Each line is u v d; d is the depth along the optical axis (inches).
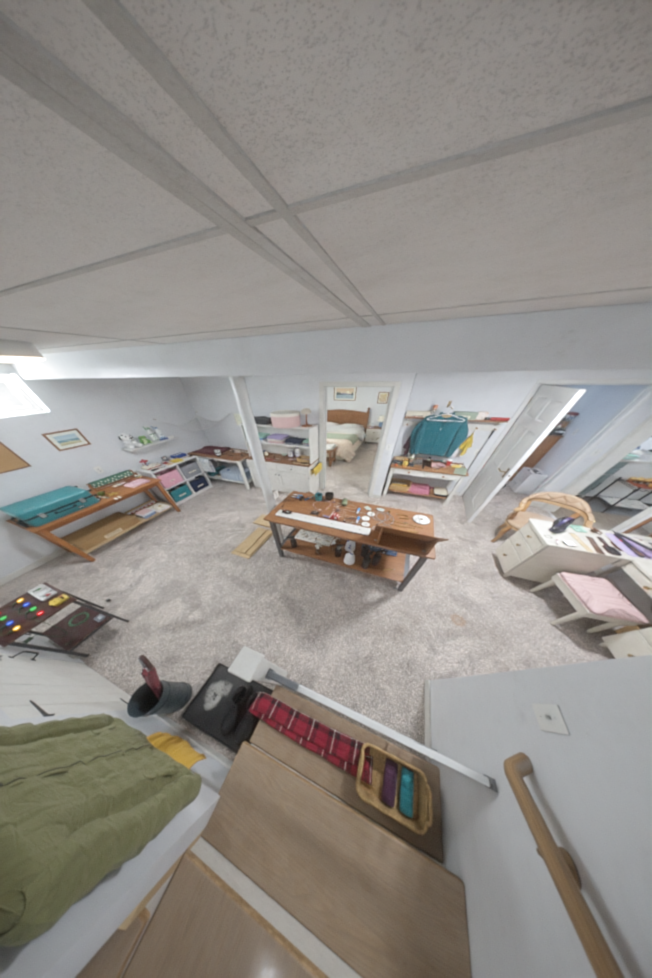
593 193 8.60
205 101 5.46
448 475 112.39
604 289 19.33
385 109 5.70
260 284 16.75
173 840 23.44
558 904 18.58
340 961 24.09
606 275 16.37
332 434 203.19
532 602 74.17
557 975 17.35
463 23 4.31
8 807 15.34
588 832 18.14
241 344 41.34
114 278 15.23
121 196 8.29
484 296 20.56
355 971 23.84
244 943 22.25
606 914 15.89
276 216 9.36
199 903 23.97
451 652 61.48
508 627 67.14
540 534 68.63
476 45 4.60
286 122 5.95
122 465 110.42
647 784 15.89
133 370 55.33
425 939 25.03
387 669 58.24
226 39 4.45
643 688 17.60
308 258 13.07
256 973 21.13
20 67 4.70
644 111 5.77
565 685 23.36
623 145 6.75
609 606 56.88
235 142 6.41
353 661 59.98
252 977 20.99
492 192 8.45
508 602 74.32
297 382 101.82
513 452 91.05
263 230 10.43
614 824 16.86
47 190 7.96
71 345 46.91
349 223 10.06
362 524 68.86
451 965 23.91
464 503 128.37
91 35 4.37
